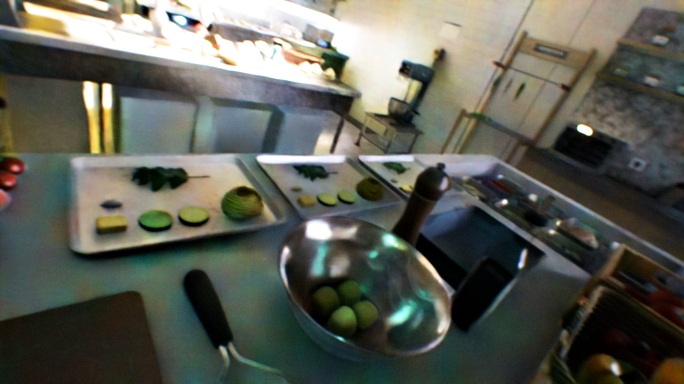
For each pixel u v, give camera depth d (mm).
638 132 2366
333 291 410
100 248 362
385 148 3755
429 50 3729
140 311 321
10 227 367
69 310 297
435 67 3685
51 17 1404
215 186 581
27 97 1324
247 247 474
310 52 4355
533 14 2865
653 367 384
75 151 1541
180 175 560
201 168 619
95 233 399
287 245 381
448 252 641
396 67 4120
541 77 2856
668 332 421
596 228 1292
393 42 4128
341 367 354
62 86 1405
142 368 276
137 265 382
